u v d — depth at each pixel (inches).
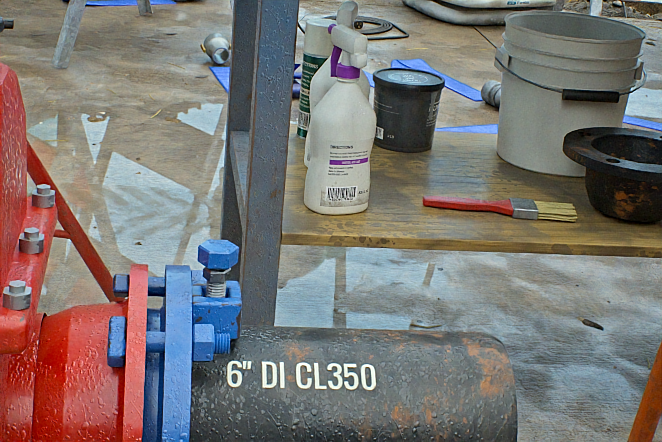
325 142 70.29
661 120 149.96
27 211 47.47
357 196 71.96
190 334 42.78
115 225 102.21
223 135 128.46
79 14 147.10
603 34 86.71
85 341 43.88
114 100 137.13
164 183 112.95
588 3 239.66
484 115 145.01
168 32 171.39
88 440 42.67
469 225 72.33
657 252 71.88
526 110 82.05
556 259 103.79
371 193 76.13
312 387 44.80
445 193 77.37
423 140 84.80
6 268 41.39
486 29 193.12
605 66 79.88
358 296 93.06
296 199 73.91
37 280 42.16
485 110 147.18
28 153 76.87
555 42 79.42
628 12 229.61
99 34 166.50
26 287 39.89
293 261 98.34
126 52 158.40
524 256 103.79
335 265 98.33
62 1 184.49
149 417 43.10
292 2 63.97
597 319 92.98
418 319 90.15
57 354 43.62
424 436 45.03
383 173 80.03
